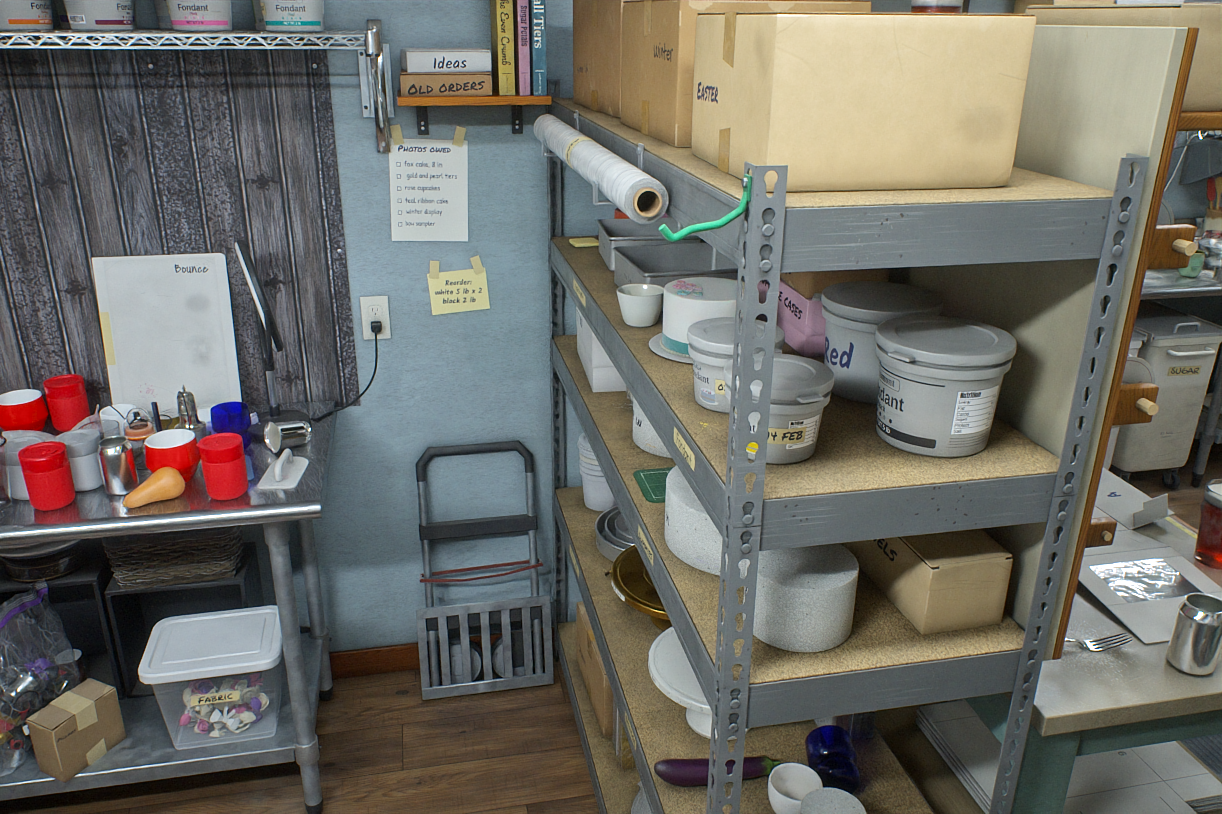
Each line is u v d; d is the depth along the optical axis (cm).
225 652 221.5
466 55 212.1
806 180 108.6
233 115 224.6
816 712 127.5
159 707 240.2
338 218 238.0
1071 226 108.4
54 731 211.7
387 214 240.4
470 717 270.2
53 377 231.2
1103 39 113.4
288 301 242.9
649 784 172.2
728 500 115.1
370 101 229.1
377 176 236.6
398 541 274.3
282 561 208.8
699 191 118.4
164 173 226.2
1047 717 137.9
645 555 162.5
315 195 234.9
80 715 216.8
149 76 218.2
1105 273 111.3
